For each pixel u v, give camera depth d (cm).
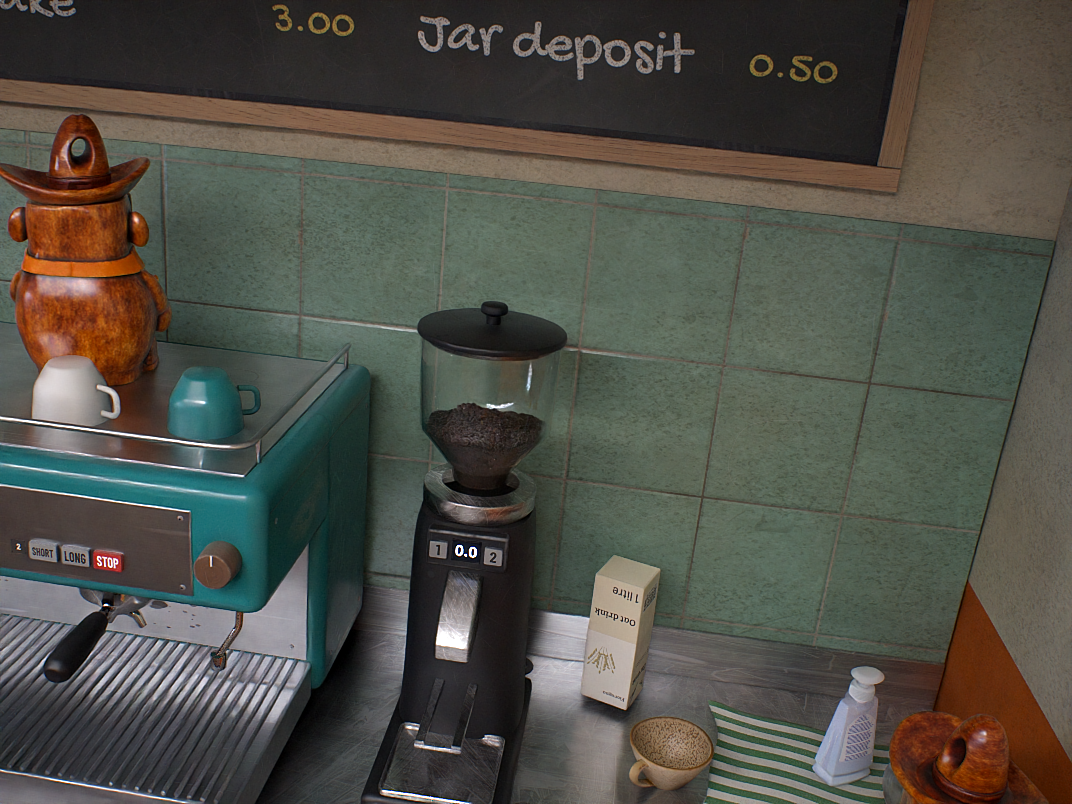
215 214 143.9
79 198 116.1
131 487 104.7
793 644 155.4
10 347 136.3
